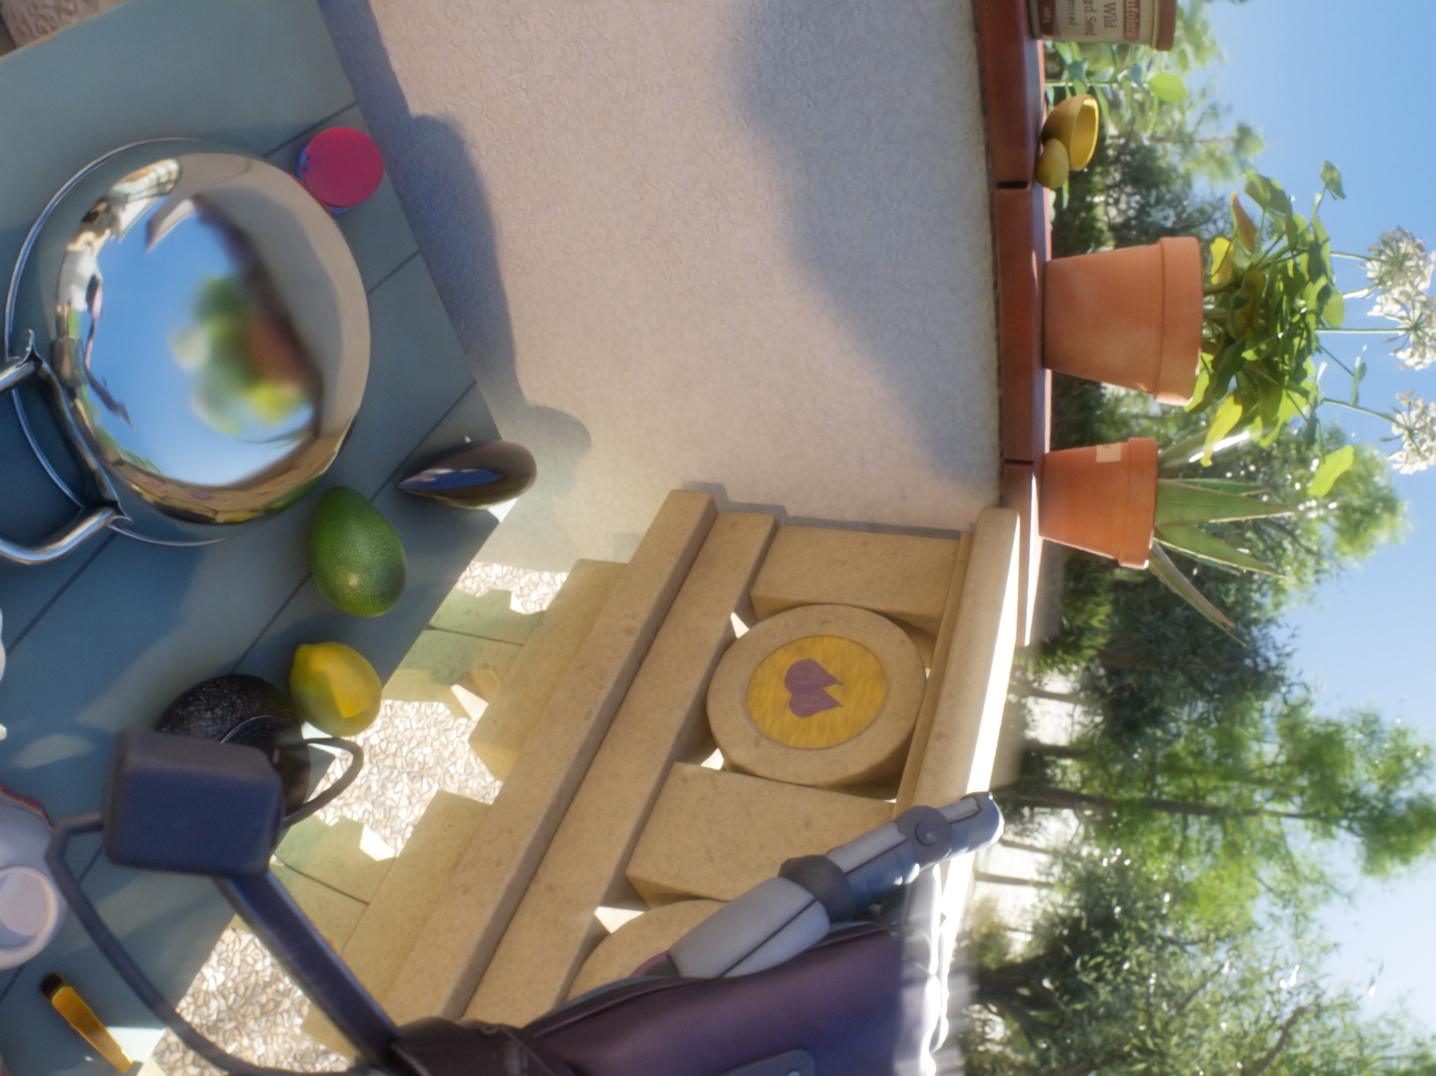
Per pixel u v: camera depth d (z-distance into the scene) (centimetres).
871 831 18.8
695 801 58.1
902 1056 15.7
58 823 9.9
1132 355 59.7
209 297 40.7
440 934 50.4
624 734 62.2
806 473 75.7
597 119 58.0
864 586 69.3
